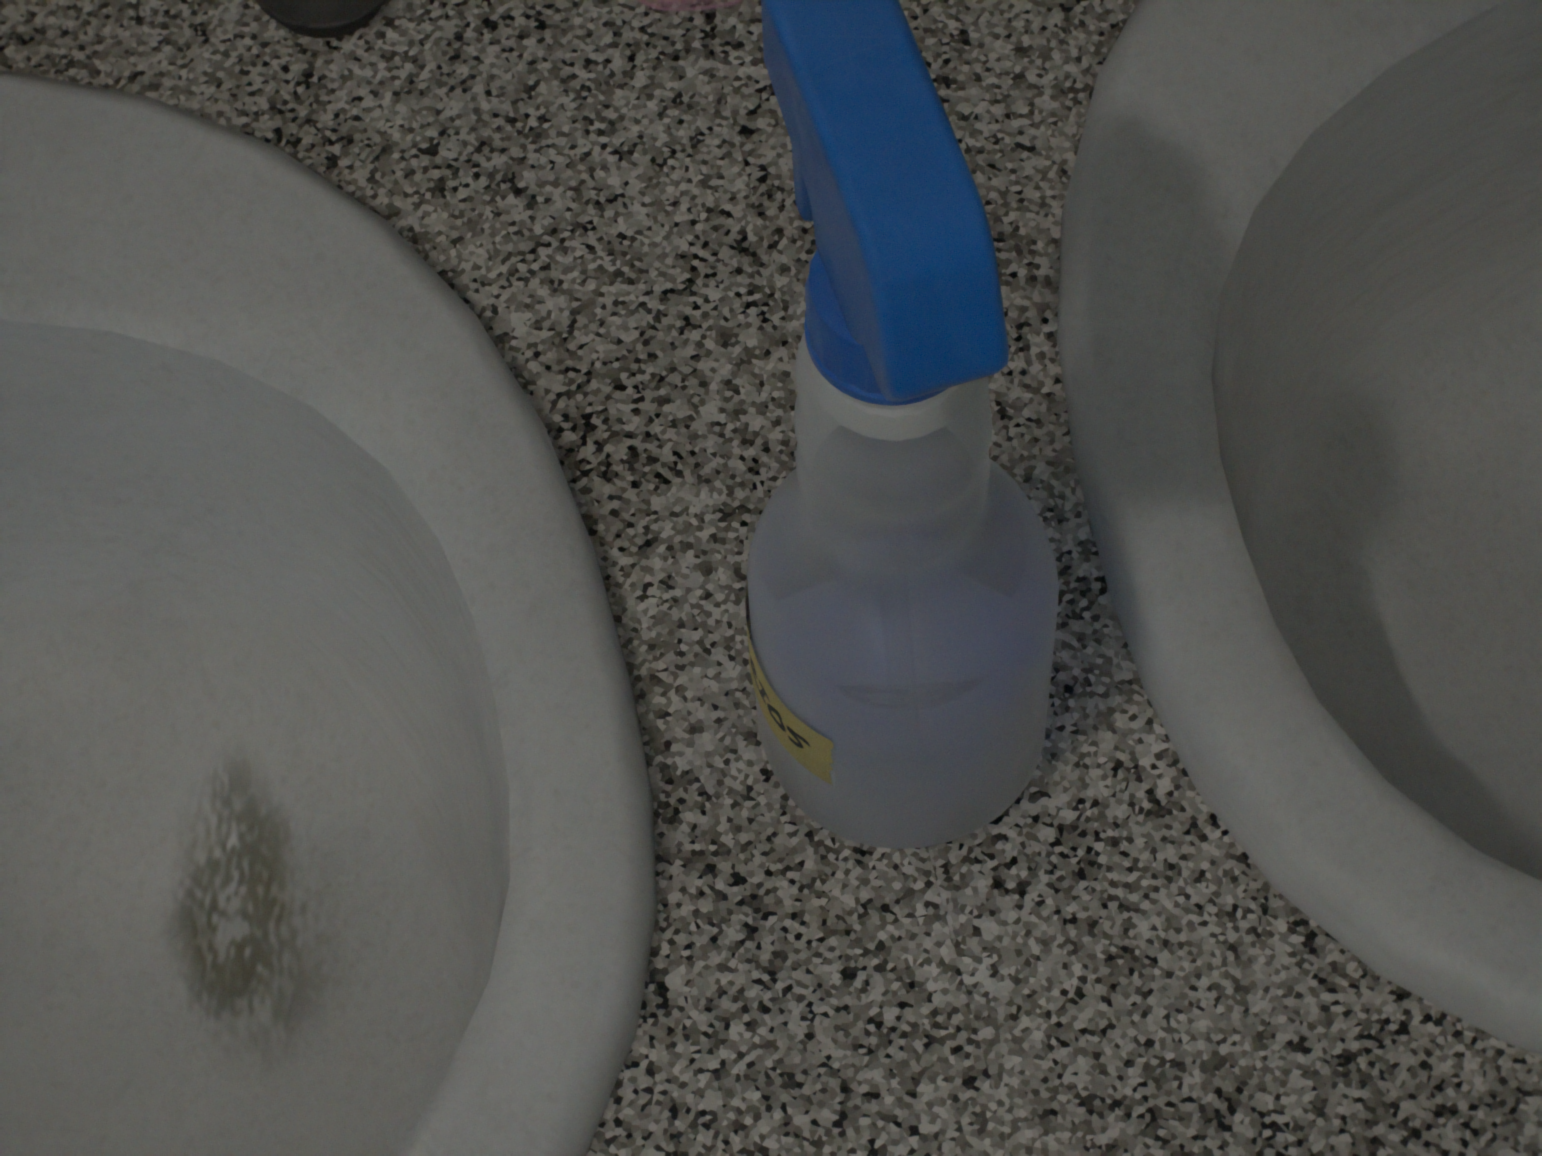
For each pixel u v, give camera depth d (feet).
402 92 3.145
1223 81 3.057
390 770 3.231
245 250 3.007
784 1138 2.687
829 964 2.751
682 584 2.909
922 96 2.174
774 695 2.636
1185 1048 2.711
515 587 2.850
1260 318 3.163
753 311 3.029
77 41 3.182
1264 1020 2.719
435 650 3.054
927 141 2.159
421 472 2.903
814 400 2.370
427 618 3.027
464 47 3.166
